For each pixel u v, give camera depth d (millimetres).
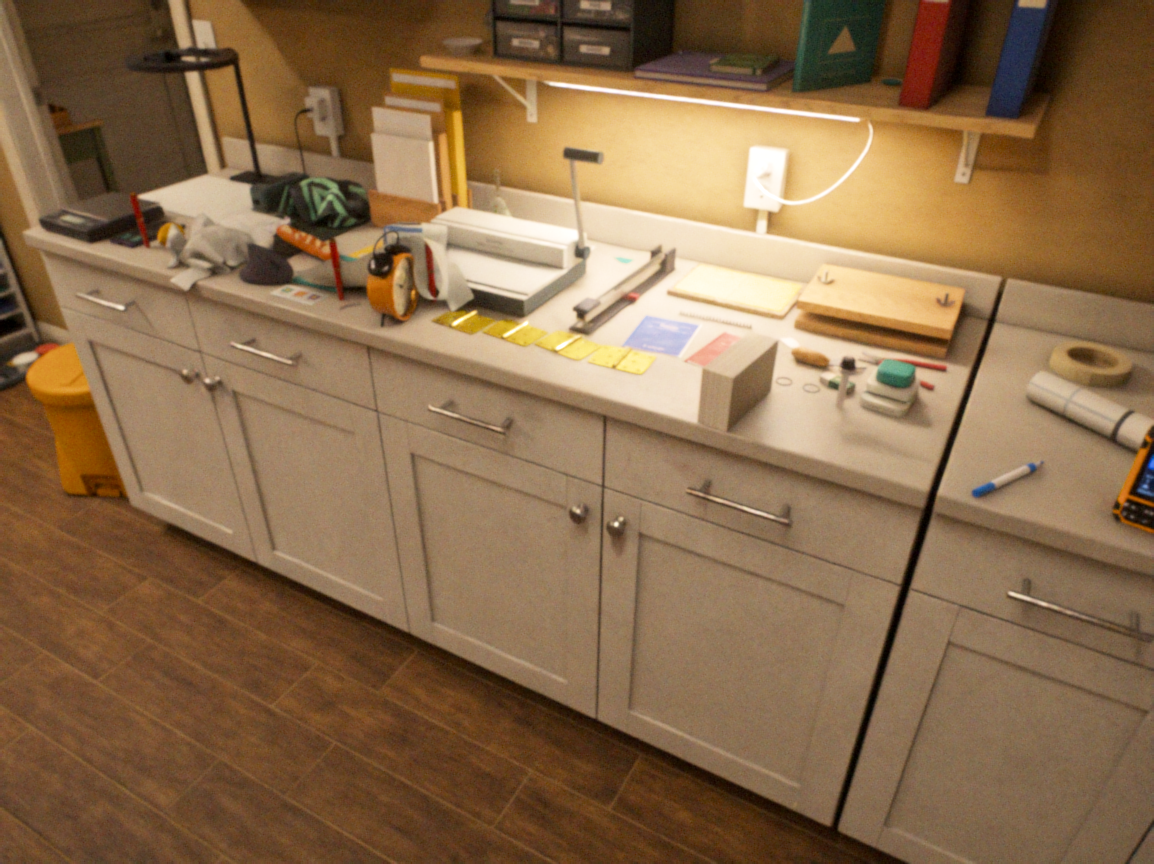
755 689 1524
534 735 1882
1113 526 1067
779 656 1455
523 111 1876
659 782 1785
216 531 2228
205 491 2169
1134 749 1193
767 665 1480
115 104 3939
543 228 1704
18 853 1649
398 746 1856
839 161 1598
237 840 1673
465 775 1797
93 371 2138
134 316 1923
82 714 1924
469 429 1552
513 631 1803
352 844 1667
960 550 1176
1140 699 1151
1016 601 1172
